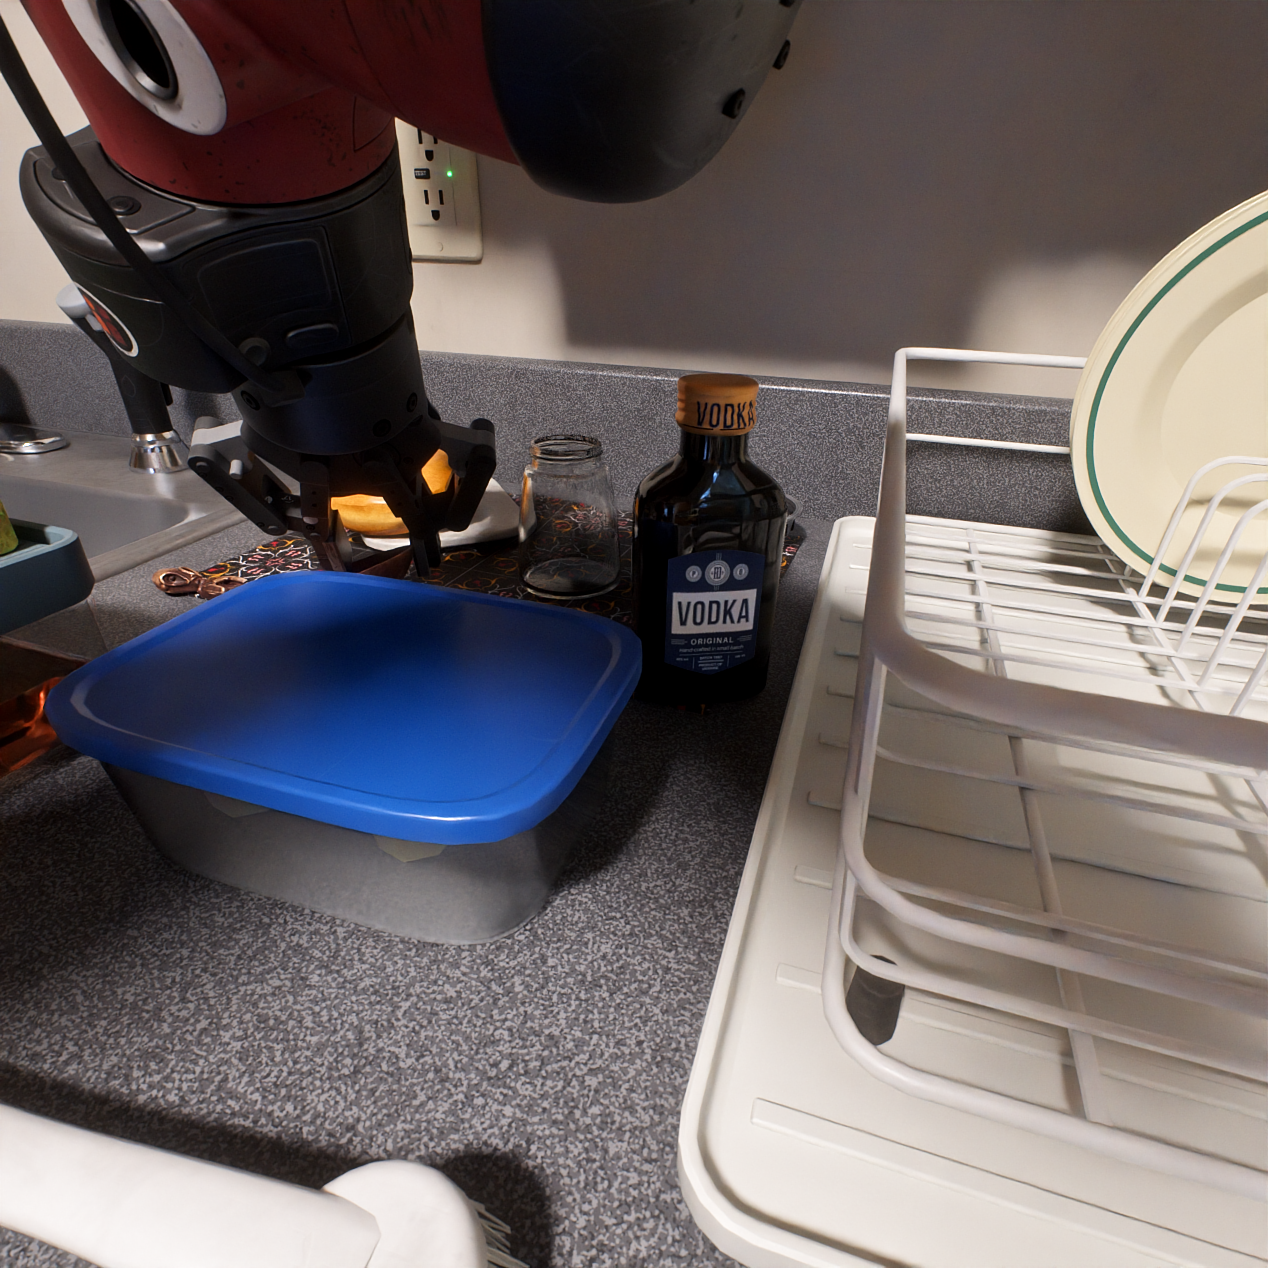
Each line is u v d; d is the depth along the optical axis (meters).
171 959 0.213
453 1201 0.131
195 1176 0.131
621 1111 0.179
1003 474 0.510
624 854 0.254
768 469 0.557
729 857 0.254
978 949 0.214
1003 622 0.400
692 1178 0.150
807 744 0.299
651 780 0.289
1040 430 0.490
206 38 0.146
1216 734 0.094
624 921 0.229
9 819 0.261
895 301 0.499
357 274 0.233
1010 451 0.502
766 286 0.518
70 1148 0.136
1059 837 0.255
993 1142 0.168
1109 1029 0.165
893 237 0.482
